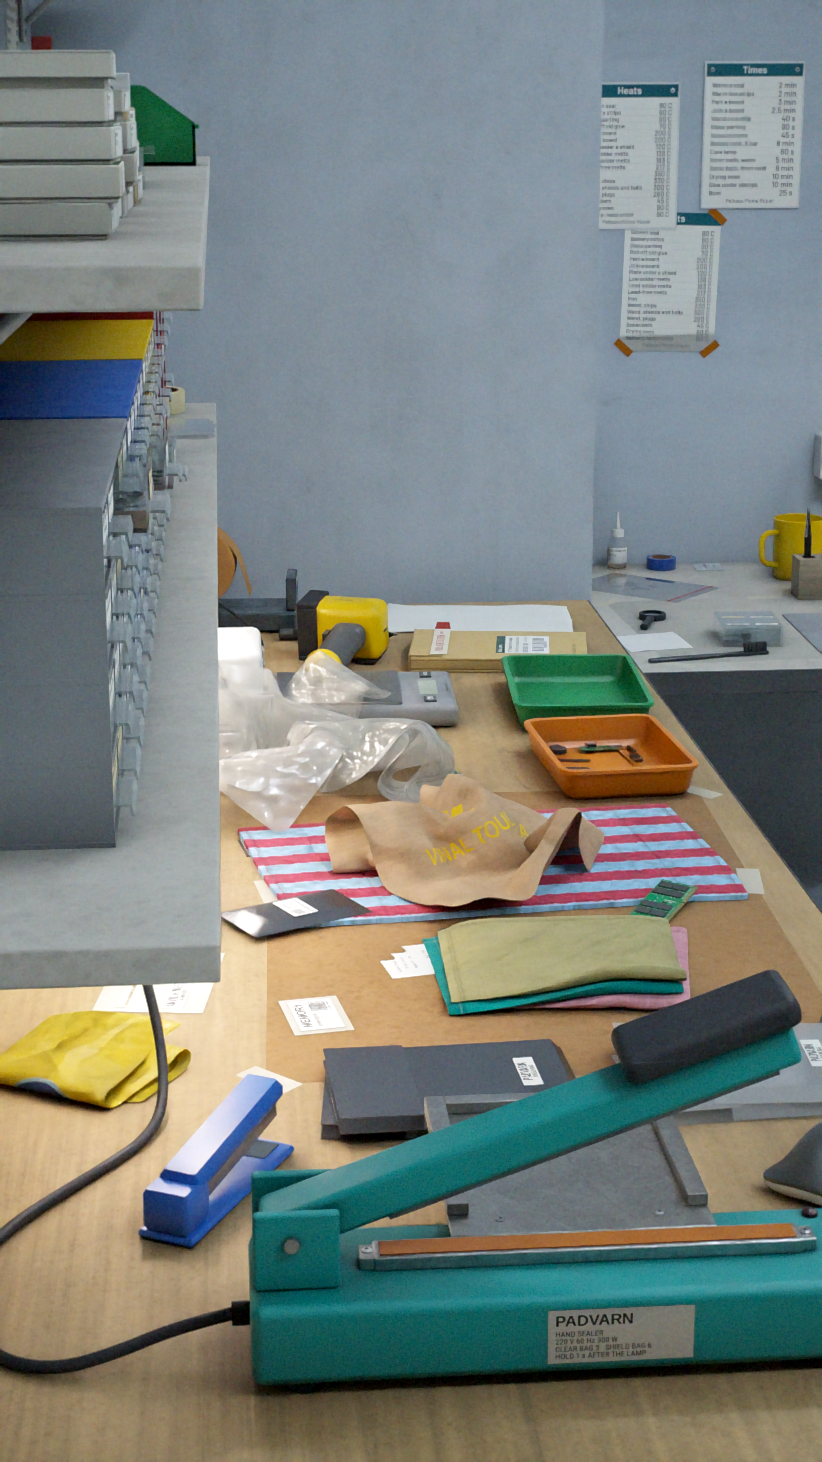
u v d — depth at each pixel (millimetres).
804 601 3293
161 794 1143
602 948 1584
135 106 2147
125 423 1288
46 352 1647
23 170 1004
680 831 1864
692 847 1824
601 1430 1033
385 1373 1058
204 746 1228
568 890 1726
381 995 1535
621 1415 1045
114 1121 1347
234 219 2634
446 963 1576
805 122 3405
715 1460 1010
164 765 1193
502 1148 1059
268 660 2456
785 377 3508
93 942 942
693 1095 1060
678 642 3044
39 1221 1227
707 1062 1056
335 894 1712
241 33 2578
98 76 998
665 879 1749
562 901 1702
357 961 1596
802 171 3425
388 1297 1055
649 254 3438
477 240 2663
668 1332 1064
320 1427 1036
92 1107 1366
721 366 3495
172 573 1678
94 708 1043
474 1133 1067
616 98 3369
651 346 3476
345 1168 1080
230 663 2107
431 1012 1507
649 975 1506
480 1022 1490
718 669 2902
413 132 2624
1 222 1011
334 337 2680
